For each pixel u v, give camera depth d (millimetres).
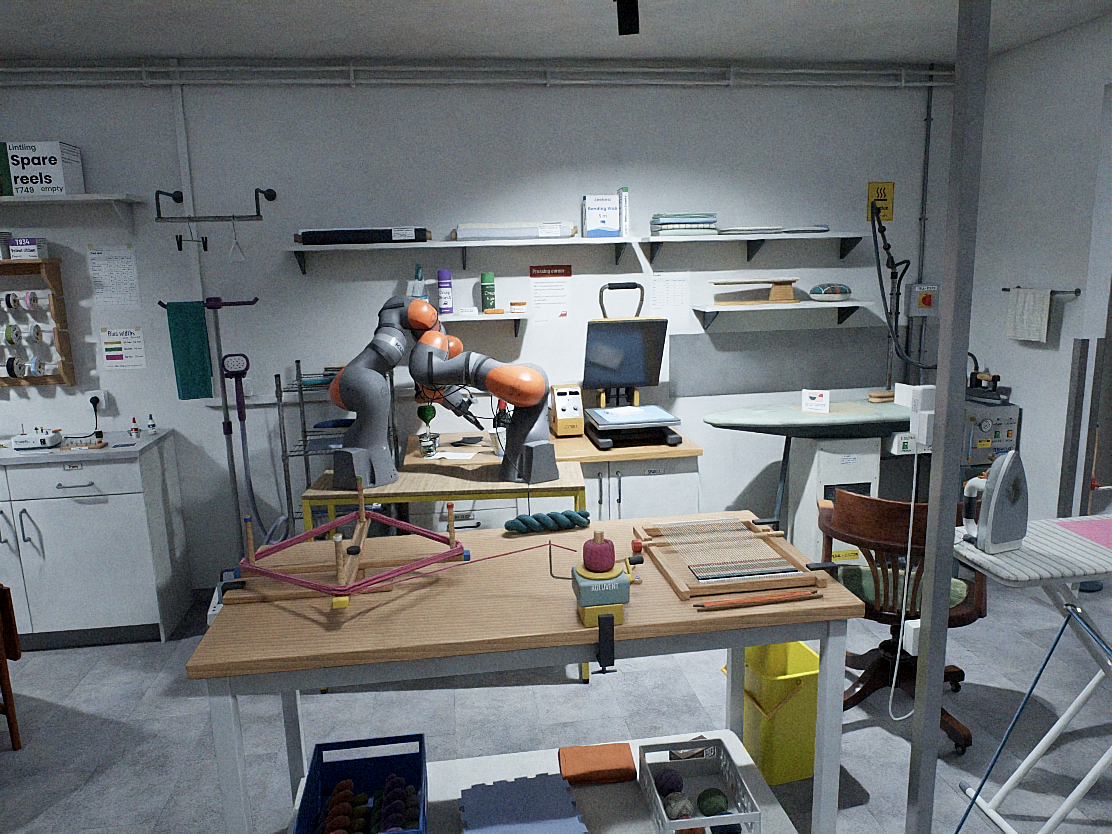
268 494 3962
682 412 4193
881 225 3801
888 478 4439
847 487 4095
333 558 2124
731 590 1828
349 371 3031
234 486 3551
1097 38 3263
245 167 3667
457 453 3585
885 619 2649
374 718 2937
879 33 3445
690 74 3875
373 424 3016
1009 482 1983
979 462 3831
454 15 3045
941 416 1968
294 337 3840
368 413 2995
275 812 2438
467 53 3611
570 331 4027
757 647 2413
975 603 2676
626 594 1678
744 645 1777
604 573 1692
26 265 3595
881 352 4288
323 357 3877
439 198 3816
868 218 4139
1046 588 2158
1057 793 2417
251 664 1588
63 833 2362
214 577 4001
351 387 2984
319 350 3868
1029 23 3330
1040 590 3760
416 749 2742
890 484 4448
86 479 3377
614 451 3547
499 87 3761
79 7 2800
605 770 2270
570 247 3949
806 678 2437
